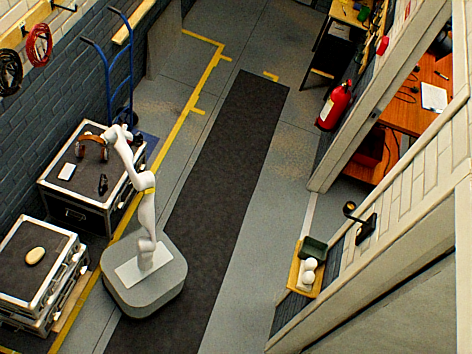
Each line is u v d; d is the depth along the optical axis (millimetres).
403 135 4272
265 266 3157
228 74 4248
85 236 3004
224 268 3076
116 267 2614
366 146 3785
